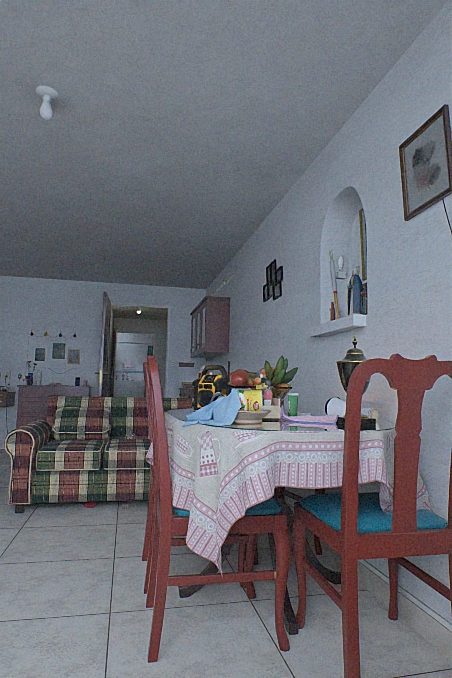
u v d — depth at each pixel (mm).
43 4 1666
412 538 1323
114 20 1739
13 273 5890
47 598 1818
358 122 2254
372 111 2121
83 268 5570
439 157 1612
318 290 2659
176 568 2156
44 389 5624
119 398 3885
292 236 3135
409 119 1826
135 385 12299
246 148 2680
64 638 1532
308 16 1703
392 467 1517
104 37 1828
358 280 2369
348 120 2364
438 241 1623
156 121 2419
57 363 6078
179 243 4516
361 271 2564
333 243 2670
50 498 3009
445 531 1348
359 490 2094
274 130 2484
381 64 1950
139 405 3880
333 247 2671
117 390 12179
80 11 1697
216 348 4929
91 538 2547
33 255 5035
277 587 1512
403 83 1876
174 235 4276
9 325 5988
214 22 1742
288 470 1319
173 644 1515
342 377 1643
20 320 6026
